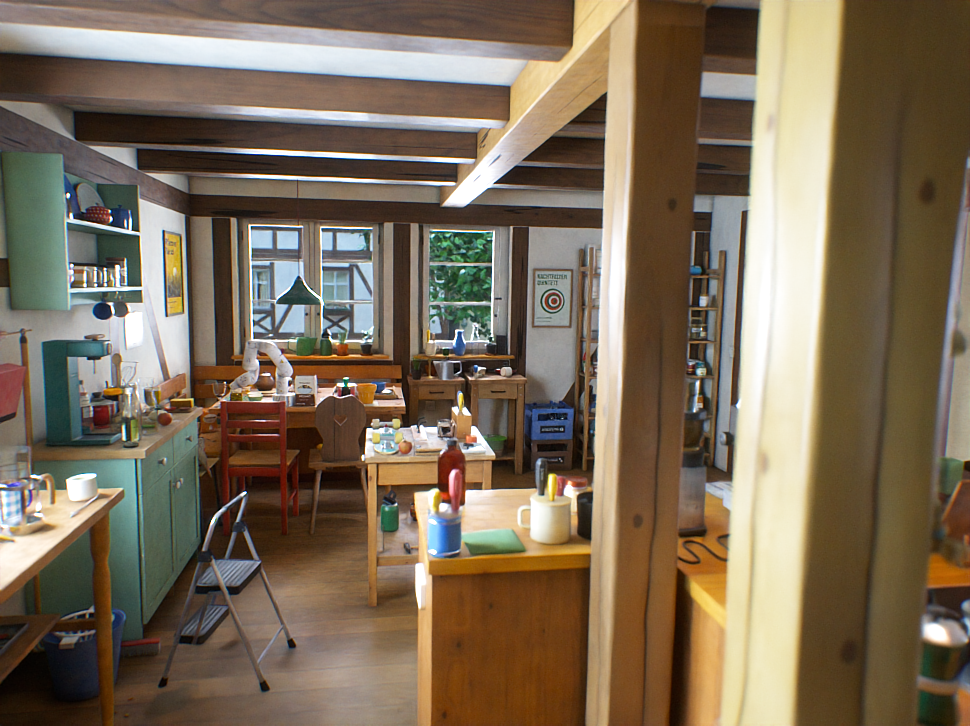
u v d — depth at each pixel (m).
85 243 3.558
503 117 2.846
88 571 2.973
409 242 5.866
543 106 2.454
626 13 1.570
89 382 3.603
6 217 2.787
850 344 0.897
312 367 5.814
